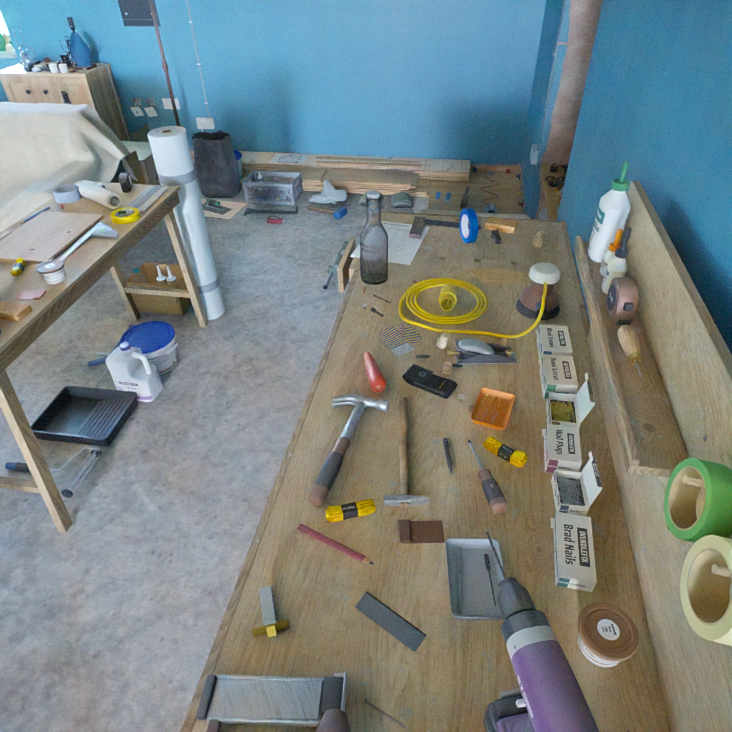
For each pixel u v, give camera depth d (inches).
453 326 62.34
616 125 67.97
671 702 31.80
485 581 38.68
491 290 68.00
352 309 65.36
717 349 30.49
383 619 36.83
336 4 165.02
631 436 33.10
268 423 98.77
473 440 49.03
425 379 53.56
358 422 51.01
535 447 48.26
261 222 162.25
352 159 188.37
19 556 79.22
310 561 40.25
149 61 184.36
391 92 177.74
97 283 137.27
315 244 151.00
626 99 64.61
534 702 24.32
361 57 172.84
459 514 43.11
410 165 181.99
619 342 40.94
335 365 57.43
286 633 36.28
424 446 48.60
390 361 57.76
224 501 85.91
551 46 136.21
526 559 40.05
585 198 81.49
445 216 84.40
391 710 32.69
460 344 56.46
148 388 101.72
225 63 180.72
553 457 45.05
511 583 28.65
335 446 47.63
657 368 38.61
